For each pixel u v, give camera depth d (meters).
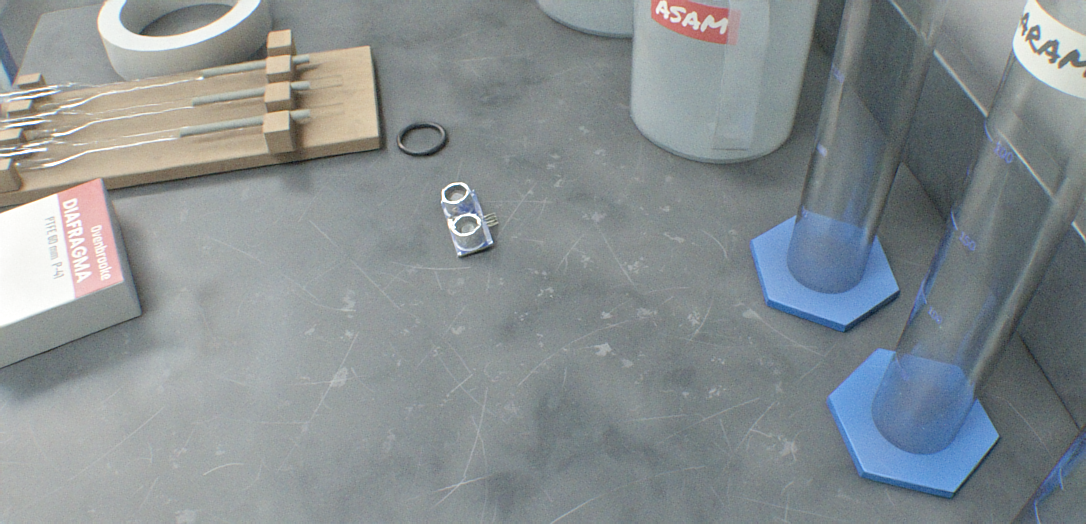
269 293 0.483
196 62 0.610
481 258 0.499
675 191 0.533
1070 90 0.260
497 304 0.476
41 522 0.386
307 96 0.585
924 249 0.497
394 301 0.478
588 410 0.429
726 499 0.394
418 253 0.502
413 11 0.675
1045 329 0.428
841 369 0.442
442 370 0.447
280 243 0.509
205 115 0.574
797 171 0.544
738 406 0.428
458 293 0.481
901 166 0.546
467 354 0.453
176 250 0.506
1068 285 0.406
